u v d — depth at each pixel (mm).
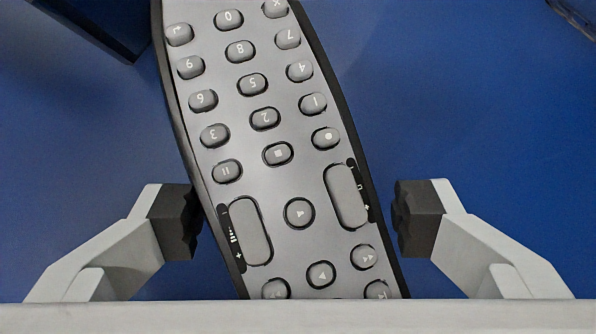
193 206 109
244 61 107
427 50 265
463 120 268
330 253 100
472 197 270
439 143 267
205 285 254
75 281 79
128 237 92
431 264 269
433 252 102
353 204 101
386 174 264
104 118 245
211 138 100
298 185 102
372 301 65
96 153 246
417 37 264
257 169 102
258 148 103
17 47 241
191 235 106
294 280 98
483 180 271
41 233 245
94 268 82
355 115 261
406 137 265
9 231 243
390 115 263
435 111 266
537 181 275
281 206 100
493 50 269
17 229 244
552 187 276
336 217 102
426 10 264
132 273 96
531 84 272
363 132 262
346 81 260
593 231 280
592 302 64
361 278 100
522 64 271
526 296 72
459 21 266
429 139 266
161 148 249
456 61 267
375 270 102
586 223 279
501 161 272
